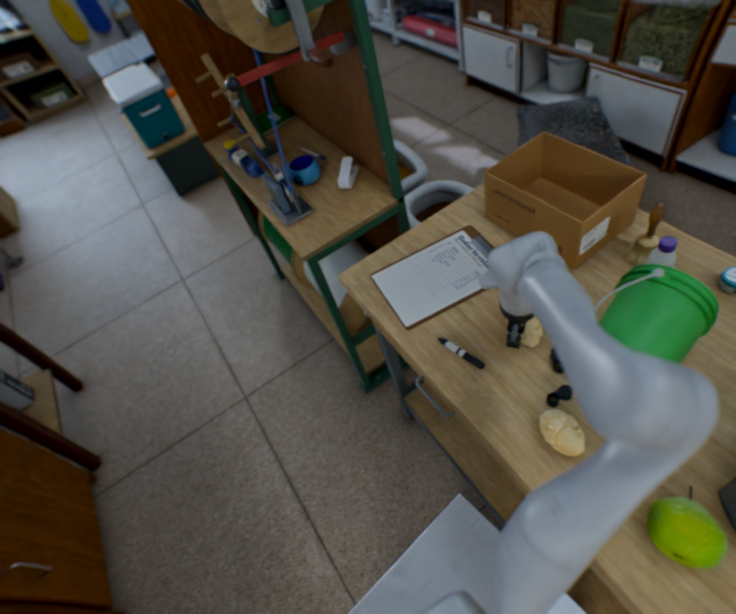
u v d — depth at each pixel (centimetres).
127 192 355.1
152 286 280.0
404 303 118.0
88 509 183.7
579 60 273.6
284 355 226.6
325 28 129.1
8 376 206.2
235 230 296.7
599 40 239.0
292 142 183.0
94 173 386.4
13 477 157.1
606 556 76.6
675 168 245.4
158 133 305.2
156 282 281.5
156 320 261.0
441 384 102.3
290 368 221.0
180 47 173.3
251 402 214.0
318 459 190.1
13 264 326.2
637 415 42.1
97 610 159.7
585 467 53.0
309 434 197.8
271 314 245.2
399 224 157.2
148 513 191.4
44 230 347.3
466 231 129.2
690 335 83.1
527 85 302.7
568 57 273.8
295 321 238.6
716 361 92.5
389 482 178.3
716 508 77.8
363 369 194.0
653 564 74.8
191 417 216.0
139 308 270.3
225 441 204.4
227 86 107.2
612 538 78.0
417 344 110.0
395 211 150.4
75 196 369.2
